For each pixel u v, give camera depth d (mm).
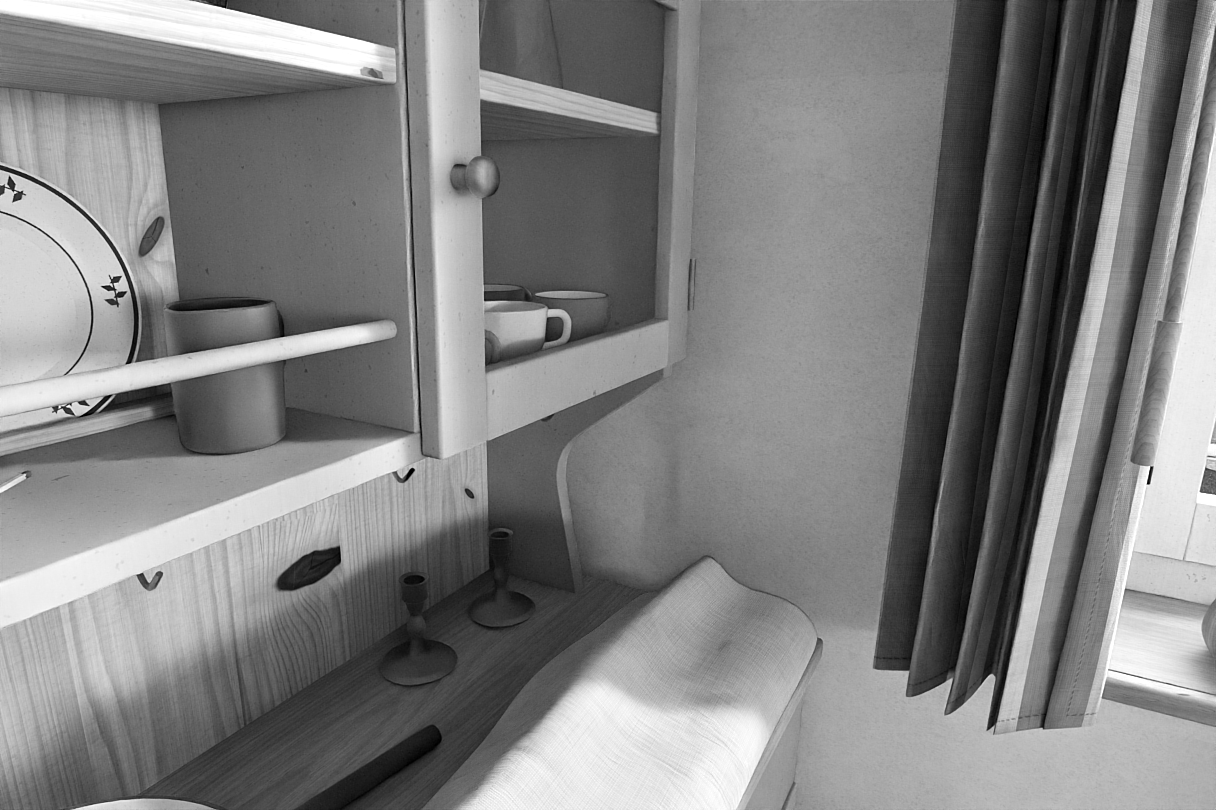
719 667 736
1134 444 642
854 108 882
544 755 562
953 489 779
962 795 997
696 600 826
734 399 1031
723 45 937
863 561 994
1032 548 721
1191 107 630
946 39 823
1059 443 693
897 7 838
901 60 848
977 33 702
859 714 1042
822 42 883
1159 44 625
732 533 1075
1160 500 1009
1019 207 734
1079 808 928
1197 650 917
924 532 841
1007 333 780
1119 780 899
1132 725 880
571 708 610
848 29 867
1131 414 698
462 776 598
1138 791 891
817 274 943
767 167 944
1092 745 906
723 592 870
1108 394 697
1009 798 967
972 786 988
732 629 802
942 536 790
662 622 764
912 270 891
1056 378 690
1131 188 647
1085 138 721
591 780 570
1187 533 1002
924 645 821
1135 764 887
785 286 965
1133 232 660
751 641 785
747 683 725
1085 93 717
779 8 897
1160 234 653
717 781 616
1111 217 644
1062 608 755
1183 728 854
